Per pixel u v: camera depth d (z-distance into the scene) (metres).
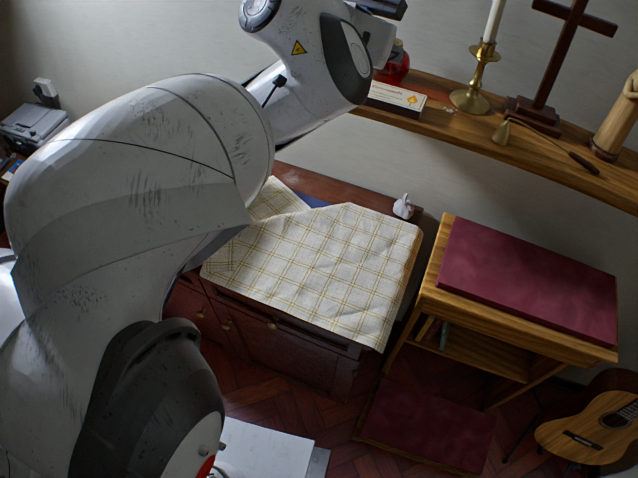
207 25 0.874
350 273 0.920
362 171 1.058
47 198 0.140
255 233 0.968
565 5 0.527
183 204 0.180
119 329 0.165
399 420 1.288
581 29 0.543
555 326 0.759
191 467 0.159
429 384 1.530
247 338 1.225
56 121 1.365
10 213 0.145
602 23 0.472
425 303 0.892
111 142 0.162
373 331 0.831
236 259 0.929
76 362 0.150
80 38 1.072
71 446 0.136
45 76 1.323
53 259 0.139
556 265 0.846
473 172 0.901
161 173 0.174
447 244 0.885
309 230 0.988
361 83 0.397
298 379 1.374
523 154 0.606
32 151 1.371
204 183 0.196
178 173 0.182
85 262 0.141
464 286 0.809
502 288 0.806
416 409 1.312
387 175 1.031
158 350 0.167
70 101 1.388
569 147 0.631
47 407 0.140
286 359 1.225
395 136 0.922
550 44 0.593
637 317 0.989
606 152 0.608
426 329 1.131
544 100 0.622
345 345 0.915
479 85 0.648
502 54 0.655
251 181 0.237
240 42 0.882
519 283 0.815
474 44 0.666
